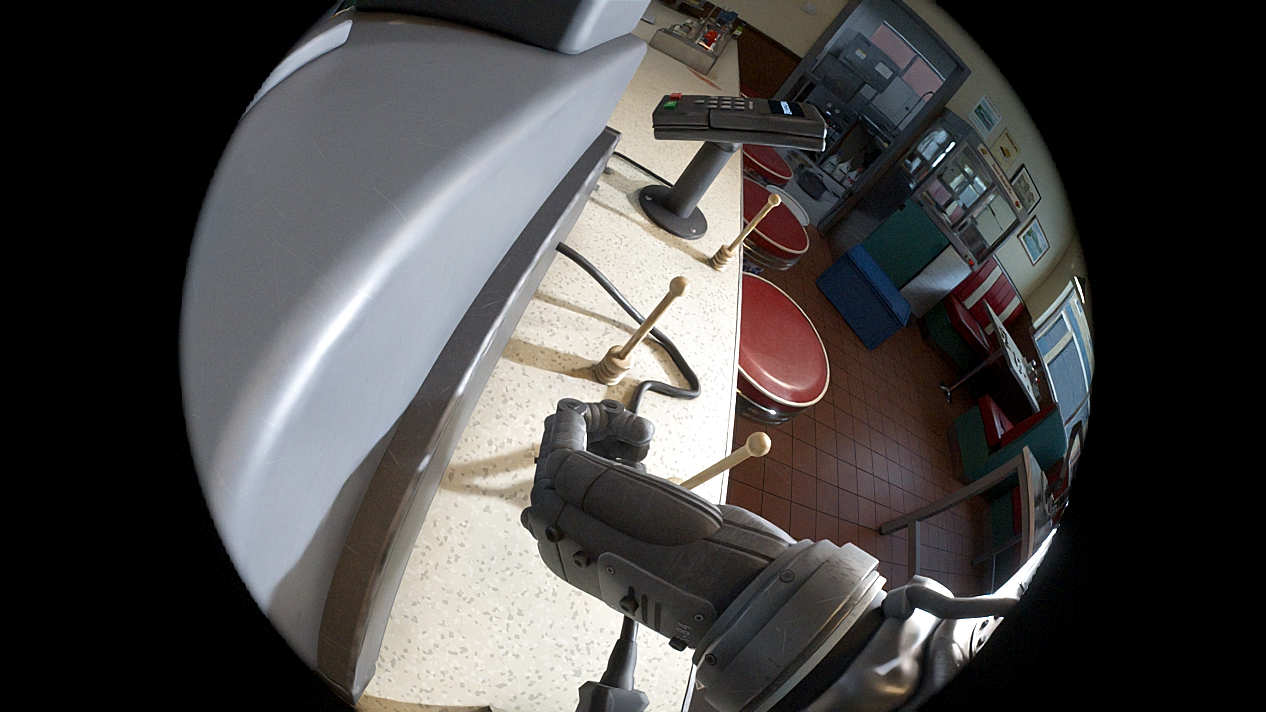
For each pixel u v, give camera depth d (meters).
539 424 0.272
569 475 0.124
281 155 0.065
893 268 2.761
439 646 0.166
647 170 0.508
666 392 0.330
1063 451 1.790
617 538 0.119
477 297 0.175
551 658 0.190
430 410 0.140
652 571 0.111
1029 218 2.348
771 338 0.880
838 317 2.528
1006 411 2.862
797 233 1.260
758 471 1.542
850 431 1.953
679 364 0.353
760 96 2.401
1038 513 0.897
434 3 0.133
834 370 2.169
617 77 0.211
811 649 0.074
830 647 0.073
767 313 0.923
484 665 0.171
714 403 0.352
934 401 2.705
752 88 2.524
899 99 4.031
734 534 0.109
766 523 0.115
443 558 0.197
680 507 0.114
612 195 0.452
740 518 0.115
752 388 0.794
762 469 1.556
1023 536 0.854
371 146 0.080
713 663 0.086
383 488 0.117
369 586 0.097
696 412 0.338
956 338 3.028
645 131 0.593
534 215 0.219
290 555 0.056
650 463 0.293
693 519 0.112
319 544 0.075
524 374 0.286
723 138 0.370
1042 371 2.506
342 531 0.095
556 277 0.348
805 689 0.070
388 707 0.120
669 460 0.302
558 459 0.130
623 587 0.116
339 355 0.063
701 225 0.488
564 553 0.131
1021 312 2.992
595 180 0.322
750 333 0.850
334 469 0.078
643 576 0.111
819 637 0.075
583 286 0.356
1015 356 2.409
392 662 0.145
